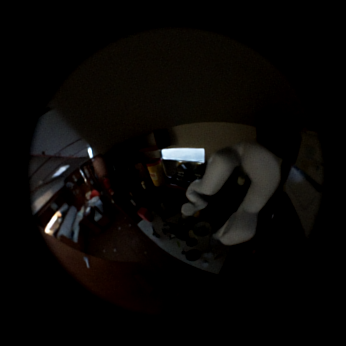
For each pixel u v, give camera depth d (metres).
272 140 0.094
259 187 0.077
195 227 0.434
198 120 0.415
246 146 0.097
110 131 0.140
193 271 0.290
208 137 0.543
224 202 0.477
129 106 0.074
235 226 0.114
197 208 0.338
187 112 0.216
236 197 0.442
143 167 0.997
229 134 0.415
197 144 0.636
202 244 0.309
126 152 0.988
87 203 0.853
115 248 0.498
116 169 0.837
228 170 0.163
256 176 0.076
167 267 0.392
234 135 0.390
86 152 0.790
